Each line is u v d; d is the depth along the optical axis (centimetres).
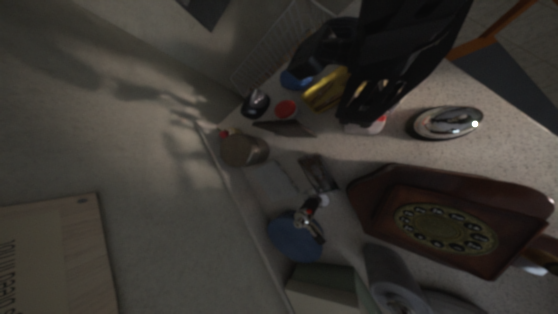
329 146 32.0
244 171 48.7
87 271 17.4
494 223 13.8
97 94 31.8
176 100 50.9
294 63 15.0
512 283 19.7
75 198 20.1
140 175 28.3
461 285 22.4
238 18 62.6
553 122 48.4
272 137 40.8
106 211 22.0
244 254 34.2
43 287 14.9
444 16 6.4
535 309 18.8
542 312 18.5
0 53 24.1
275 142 40.3
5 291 13.6
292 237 33.0
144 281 20.5
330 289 27.2
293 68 14.9
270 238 36.9
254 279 32.3
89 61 35.3
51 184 19.7
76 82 30.1
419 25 6.9
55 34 33.2
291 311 31.6
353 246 30.9
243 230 38.1
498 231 13.6
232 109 83.7
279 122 20.0
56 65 29.3
